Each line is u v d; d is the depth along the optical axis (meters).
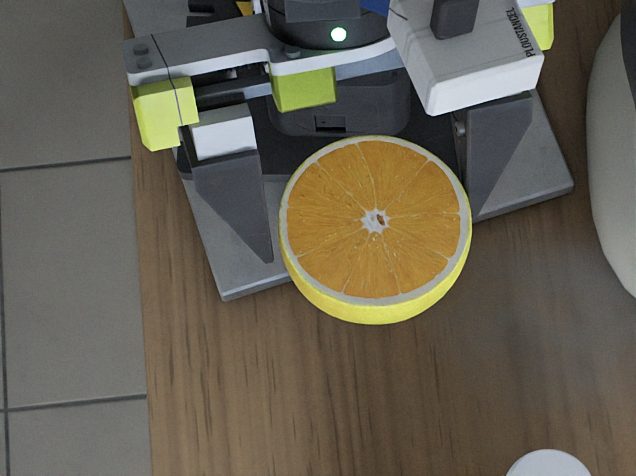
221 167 0.617
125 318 1.892
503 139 0.643
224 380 0.902
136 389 1.865
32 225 1.929
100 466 1.837
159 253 0.926
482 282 0.918
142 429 1.850
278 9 0.597
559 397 0.896
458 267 0.650
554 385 0.898
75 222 1.930
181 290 0.919
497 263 0.921
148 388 0.902
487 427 0.891
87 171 1.950
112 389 1.865
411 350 0.906
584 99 0.952
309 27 0.593
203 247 0.927
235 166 0.618
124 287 1.903
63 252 1.918
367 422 0.893
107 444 1.845
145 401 1.860
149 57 0.602
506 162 0.654
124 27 0.972
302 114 0.900
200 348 0.908
